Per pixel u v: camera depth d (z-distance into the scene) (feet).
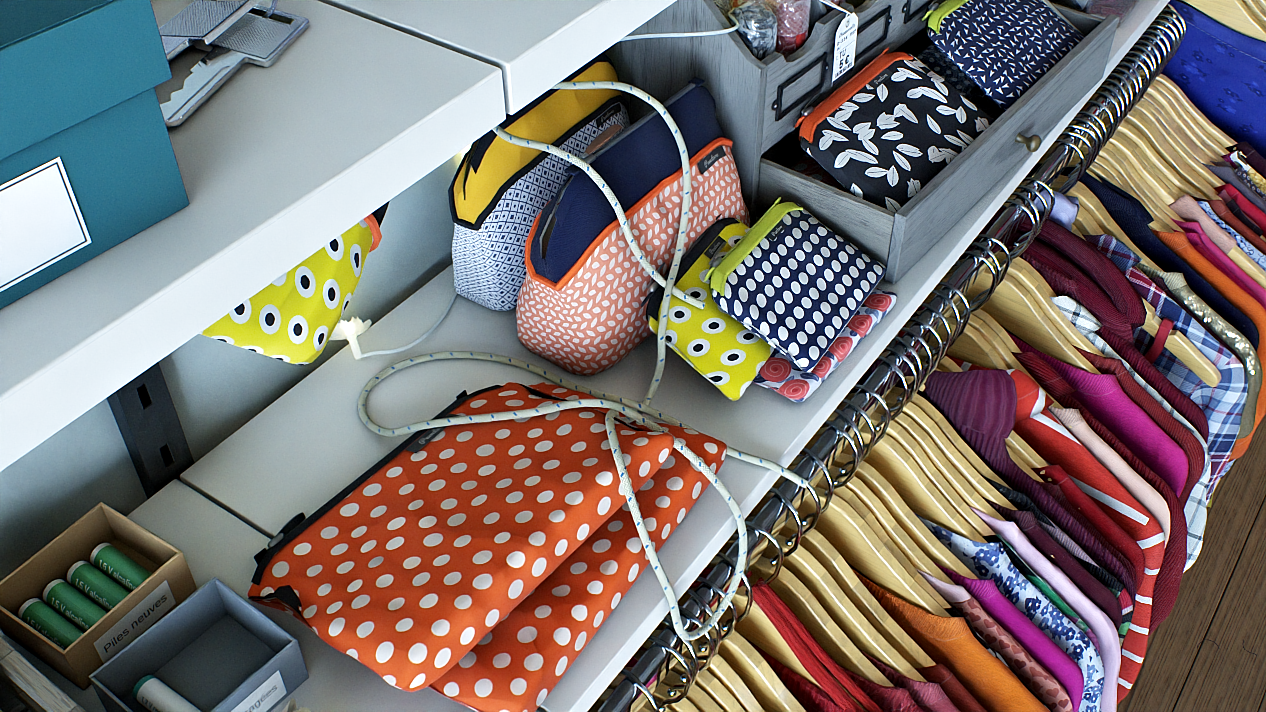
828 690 2.992
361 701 2.127
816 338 2.645
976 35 3.314
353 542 2.281
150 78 0.988
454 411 2.535
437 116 1.205
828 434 3.093
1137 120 4.641
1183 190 4.587
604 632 2.228
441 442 2.456
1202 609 7.117
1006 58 3.301
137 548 2.336
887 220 2.846
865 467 3.376
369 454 2.548
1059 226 4.061
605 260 2.571
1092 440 3.771
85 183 0.996
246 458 2.541
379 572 2.170
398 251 2.906
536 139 2.730
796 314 2.681
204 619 2.201
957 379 3.491
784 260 2.783
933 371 3.465
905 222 2.812
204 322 1.055
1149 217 4.339
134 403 2.347
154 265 1.028
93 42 0.936
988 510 3.488
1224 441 4.408
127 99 0.982
